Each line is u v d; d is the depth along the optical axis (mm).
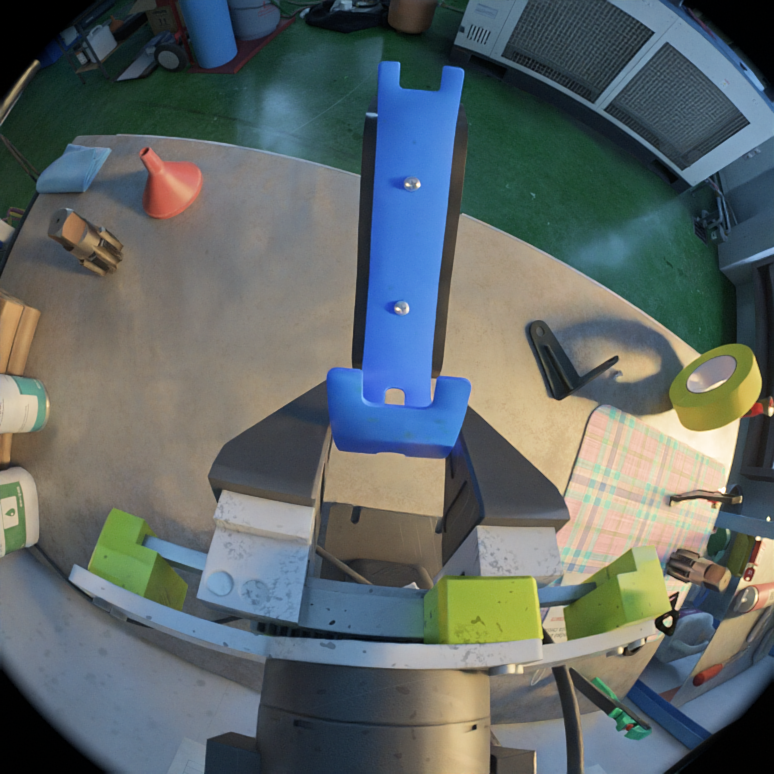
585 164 1385
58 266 306
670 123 1112
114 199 321
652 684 442
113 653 247
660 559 372
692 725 221
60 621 228
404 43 1334
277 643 59
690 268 1434
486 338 360
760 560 331
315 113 1243
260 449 88
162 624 56
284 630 82
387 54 1314
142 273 323
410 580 288
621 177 1414
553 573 75
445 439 104
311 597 71
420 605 74
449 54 1357
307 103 1243
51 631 200
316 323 342
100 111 1115
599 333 378
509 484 93
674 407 355
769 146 962
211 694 278
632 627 69
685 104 928
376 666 51
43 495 286
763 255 1110
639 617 65
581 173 1375
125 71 1094
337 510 323
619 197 1396
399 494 340
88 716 128
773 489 945
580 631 81
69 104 1080
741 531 376
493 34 1079
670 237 1428
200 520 315
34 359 296
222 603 62
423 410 95
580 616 84
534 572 75
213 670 298
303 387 336
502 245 370
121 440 309
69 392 302
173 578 83
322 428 102
